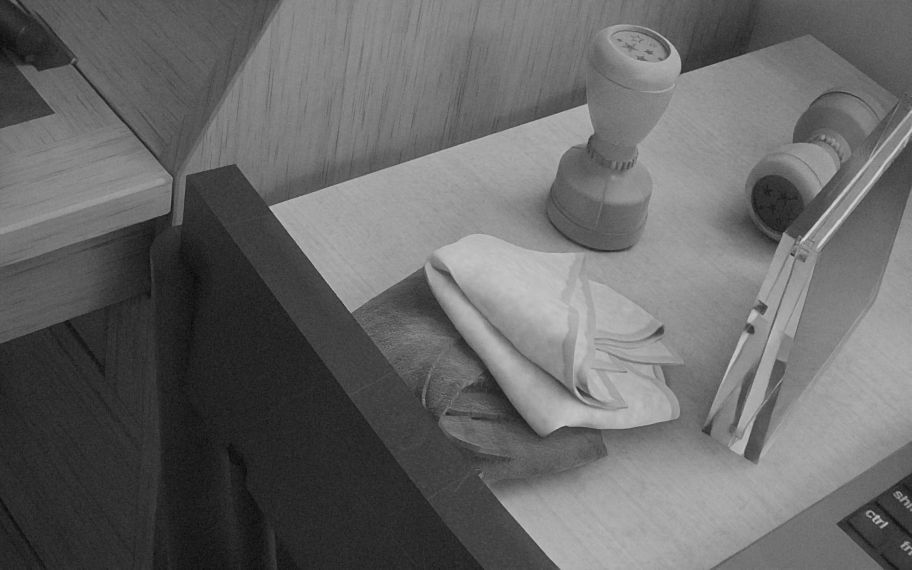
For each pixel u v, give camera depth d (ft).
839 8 3.157
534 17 2.756
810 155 2.482
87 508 3.087
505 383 1.998
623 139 2.343
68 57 2.584
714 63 3.229
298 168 2.566
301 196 2.387
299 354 1.475
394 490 1.372
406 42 2.572
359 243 2.325
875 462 2.167
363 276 2.268
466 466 1.367
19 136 2.400
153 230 2.519
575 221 2.409
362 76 2.546
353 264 2.285
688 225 2.525
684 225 2.523
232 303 1.581
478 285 2.031
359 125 2.607
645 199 2.405
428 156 2.534
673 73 2.283
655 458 2.090
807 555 1.922
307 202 2.379
